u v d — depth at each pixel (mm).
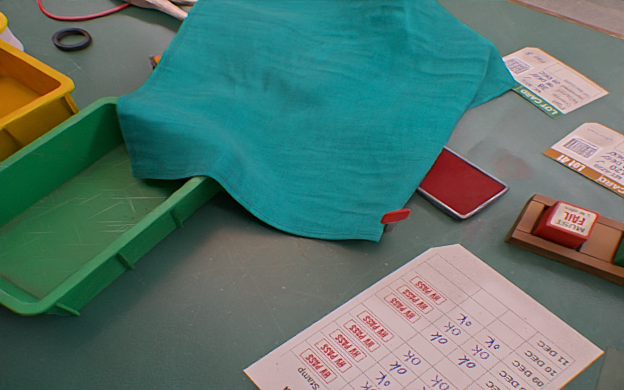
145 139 440
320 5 601
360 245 439
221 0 596
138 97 474
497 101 535
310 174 478
